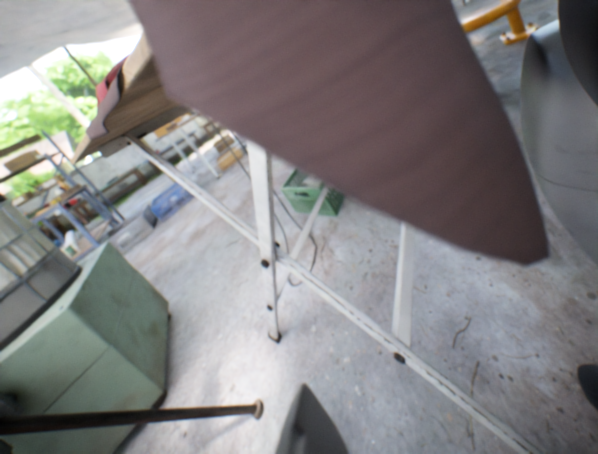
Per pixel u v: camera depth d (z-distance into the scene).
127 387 0.664
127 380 0.666
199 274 1.190
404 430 0.442
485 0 3.451
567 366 0.413
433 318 0.564
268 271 0.414
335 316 0.682
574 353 0.421
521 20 1.660
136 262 1.697
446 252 0.680
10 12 1.244
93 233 2.088
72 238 1.942
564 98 0.179
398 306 0.393
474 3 3.676
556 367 0.417
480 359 0.471
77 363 0.617
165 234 1.879
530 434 0.376
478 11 3.050
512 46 1.645
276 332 0.650
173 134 5.435
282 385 0.601
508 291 0.538
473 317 0.530
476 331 0.508
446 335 0.527
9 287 0.628
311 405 0.063
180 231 1.779
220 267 1.153
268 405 0.580
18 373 0.561
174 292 1.166
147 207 2.273
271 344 0.705
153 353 0.773
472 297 0.561
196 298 1.047
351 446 0.458
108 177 4.692
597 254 0.237
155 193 3.435
